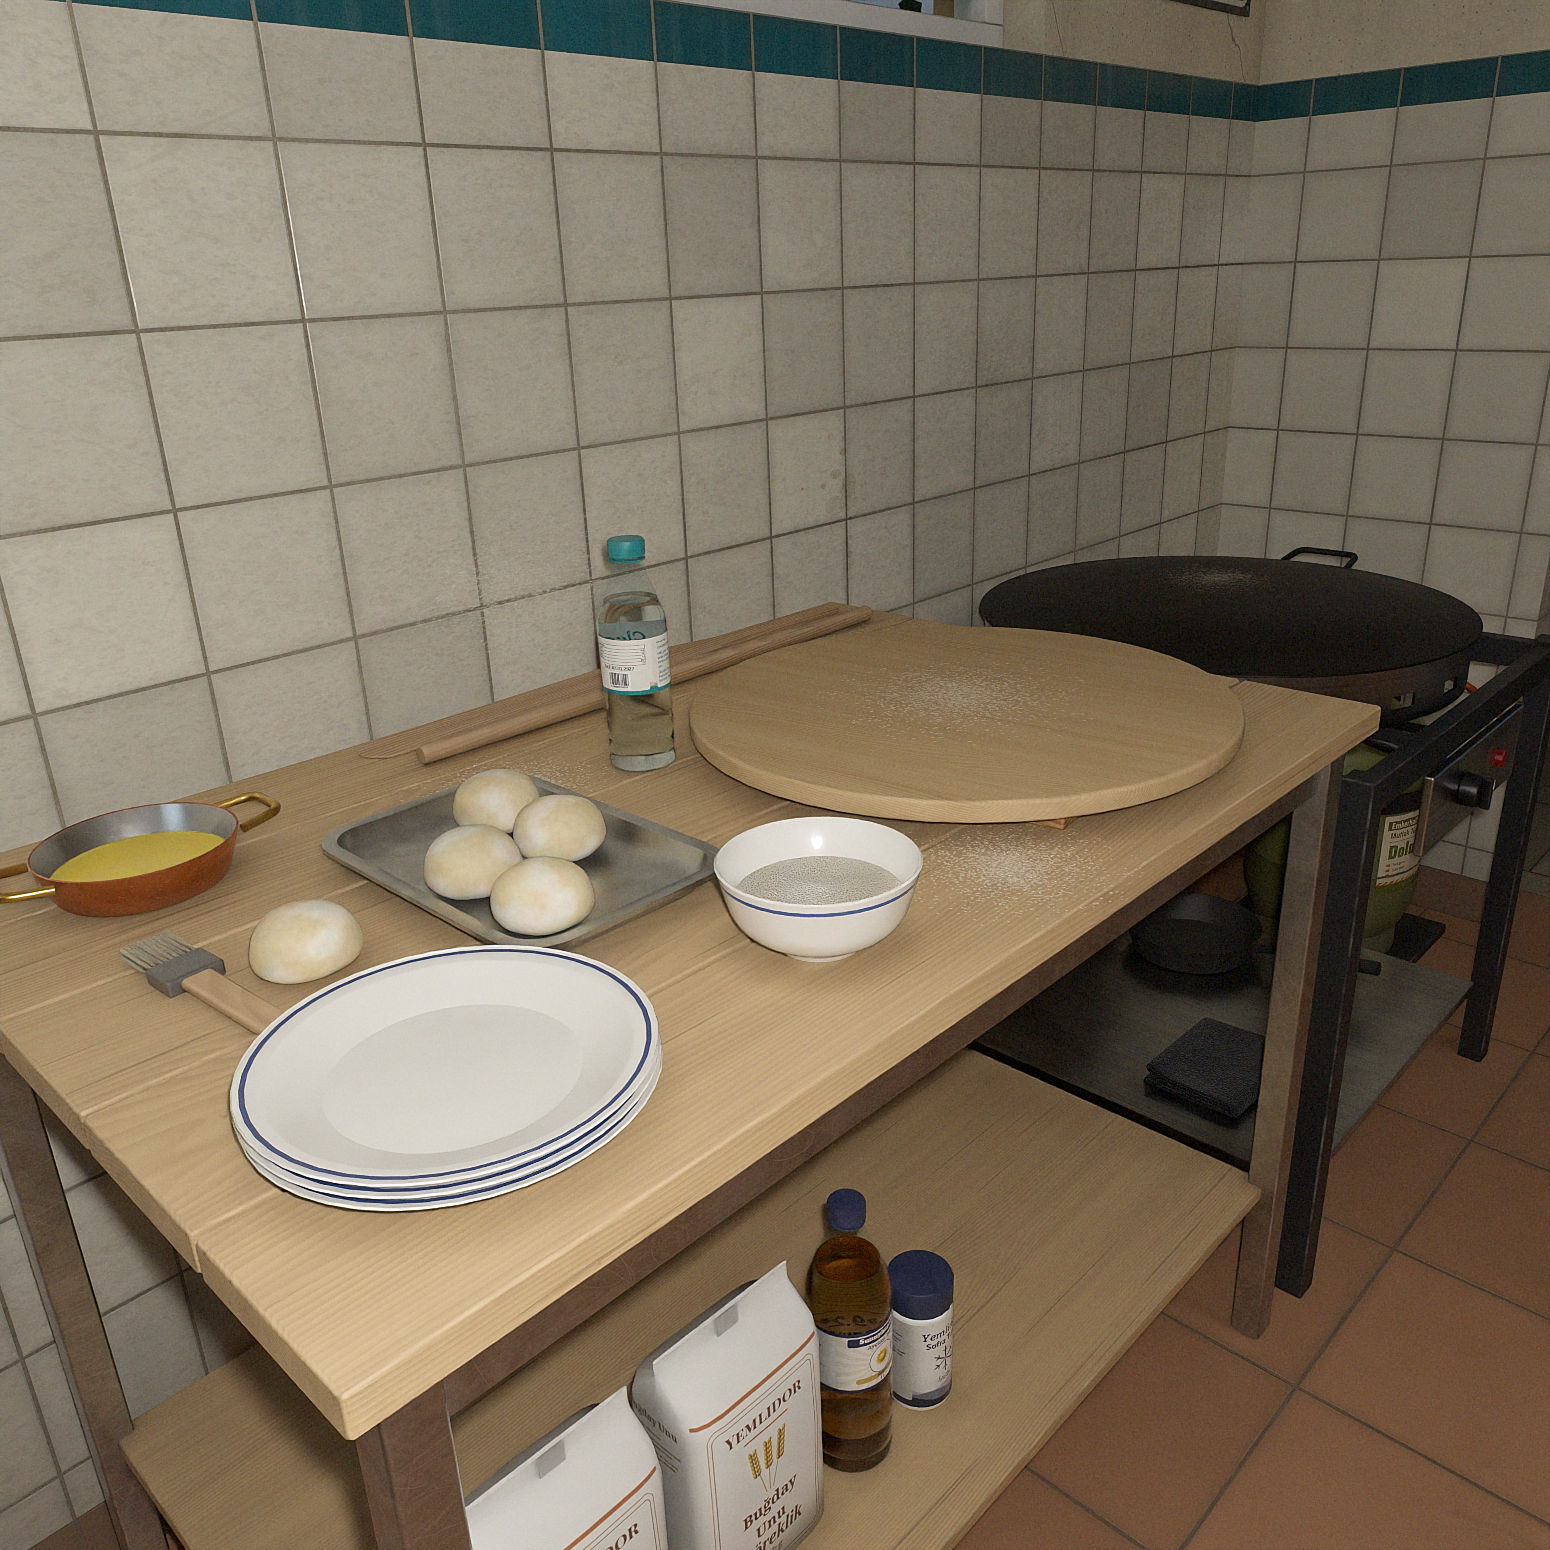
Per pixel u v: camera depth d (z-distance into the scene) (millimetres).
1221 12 2186
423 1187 618
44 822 1123
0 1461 1227
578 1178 665
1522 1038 2134
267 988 856
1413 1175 1832
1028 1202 1486
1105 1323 1315
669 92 1417
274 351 1172
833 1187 1523
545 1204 647
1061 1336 1301
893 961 858
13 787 1098
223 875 1010
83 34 1009
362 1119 686
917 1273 1197
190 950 887
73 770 1130
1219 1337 1573
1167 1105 1775
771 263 1582
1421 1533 1325
